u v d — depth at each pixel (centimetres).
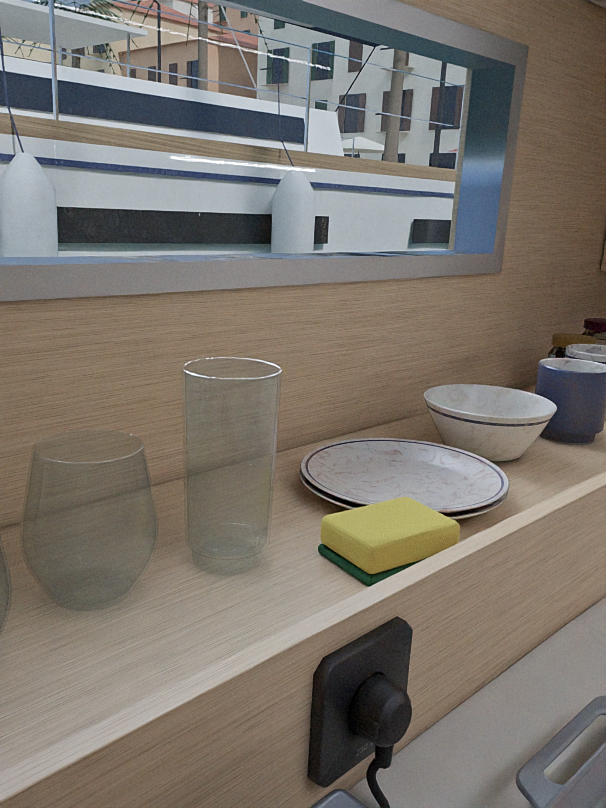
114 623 47.6
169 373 69.0
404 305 91.7
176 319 68.2
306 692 43.5
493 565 56.8
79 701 40.3
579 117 111.7
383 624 47.6
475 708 57.1
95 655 44.2
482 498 65.4
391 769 50.5
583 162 115.6
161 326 67.2
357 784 49.1
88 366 62.9
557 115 107.2
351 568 54.8
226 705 38.8
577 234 119.3
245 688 39.6
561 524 64.1
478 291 102.7
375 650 46.0
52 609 48.8
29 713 39.2
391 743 44.9
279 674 41.3
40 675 42.2
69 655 44.1
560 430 88.0
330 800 36.7
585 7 106.1
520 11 95.5
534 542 61.1
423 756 51.9
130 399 66.6
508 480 69.0
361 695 45.3
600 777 48.6
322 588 53.0
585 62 109.4
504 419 76.3
